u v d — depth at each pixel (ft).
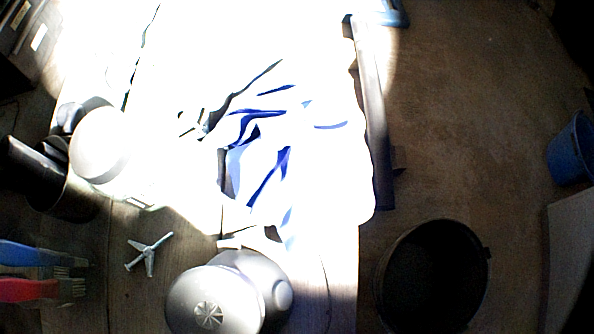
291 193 0.951
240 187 0.993
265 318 0.864
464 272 2.087
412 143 3.010
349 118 1.122
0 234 2.792
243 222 1.122
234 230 1.114
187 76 1.337
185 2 1.520
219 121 1.143
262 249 1.089
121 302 1.026
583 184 2.716
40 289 0.681
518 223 2.661
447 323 1.864
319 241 1.091
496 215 2.716
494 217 2.711
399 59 3.354
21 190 0.770
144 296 1.037
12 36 2.555
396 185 2.879
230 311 0.671
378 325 2.465
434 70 3.303
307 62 1.328
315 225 0.906
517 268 2.496
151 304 1.027
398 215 2.787
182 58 1.374
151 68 1.368
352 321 0.991
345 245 1.082
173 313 0.669
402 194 2.848
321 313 1.007
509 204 2.741
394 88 3.222
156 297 1.036
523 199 2.744
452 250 2.236
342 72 1.311
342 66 1.322
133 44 1.424
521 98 3.181
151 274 1.044
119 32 1.350
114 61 1.223
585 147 2.411
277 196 0.909
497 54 3.425
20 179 0.748
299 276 1.054
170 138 1.240
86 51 1.377
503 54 3.432
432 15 3.635
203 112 1.271
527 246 2.562
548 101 3.172
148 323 1.001
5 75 2.914
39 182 0.790
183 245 1.100
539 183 2.788
